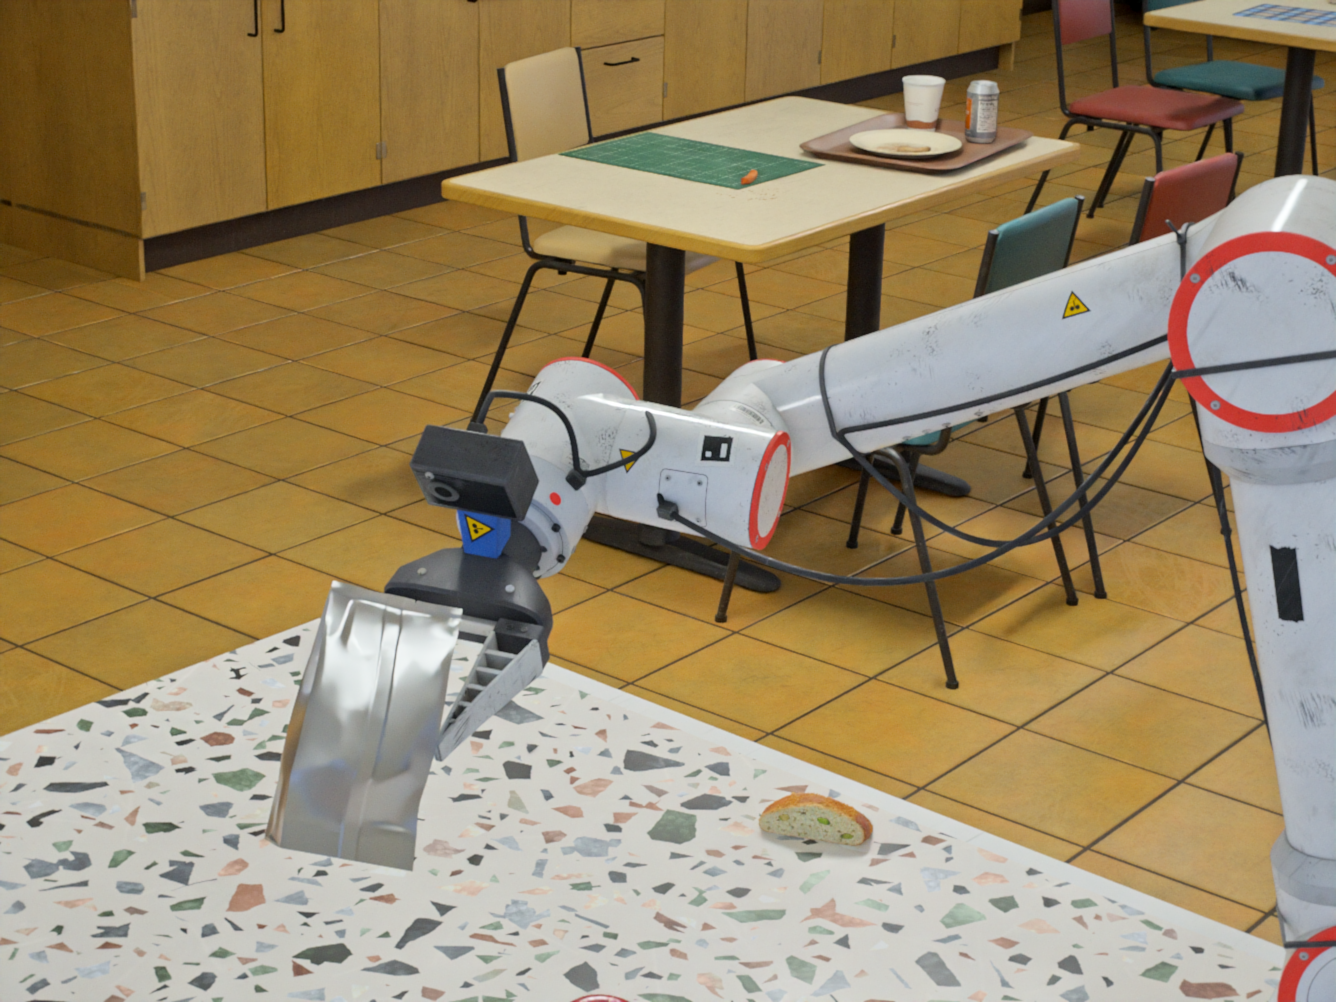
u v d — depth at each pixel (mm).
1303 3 7166
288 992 1802
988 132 5211
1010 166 5043
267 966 1835
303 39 7092
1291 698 1479
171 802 2076
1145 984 1841
